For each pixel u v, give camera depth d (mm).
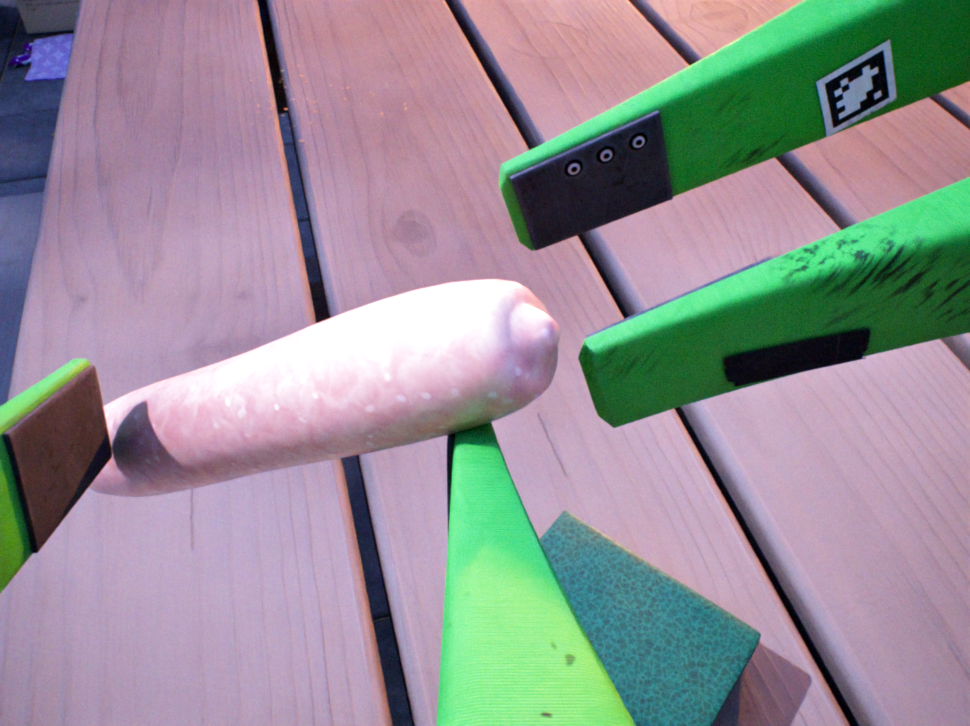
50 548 309
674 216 463
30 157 1822
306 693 274
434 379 111
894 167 504
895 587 305
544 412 361
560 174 154
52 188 471
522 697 70
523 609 82
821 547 317
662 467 342
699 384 132
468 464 112
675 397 134
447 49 600
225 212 458
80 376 145
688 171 163
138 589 299
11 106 1977
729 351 127
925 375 382
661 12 653
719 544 317
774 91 154
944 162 509
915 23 151
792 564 312
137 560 307
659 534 319
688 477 339
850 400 370
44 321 395
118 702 270
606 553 287
